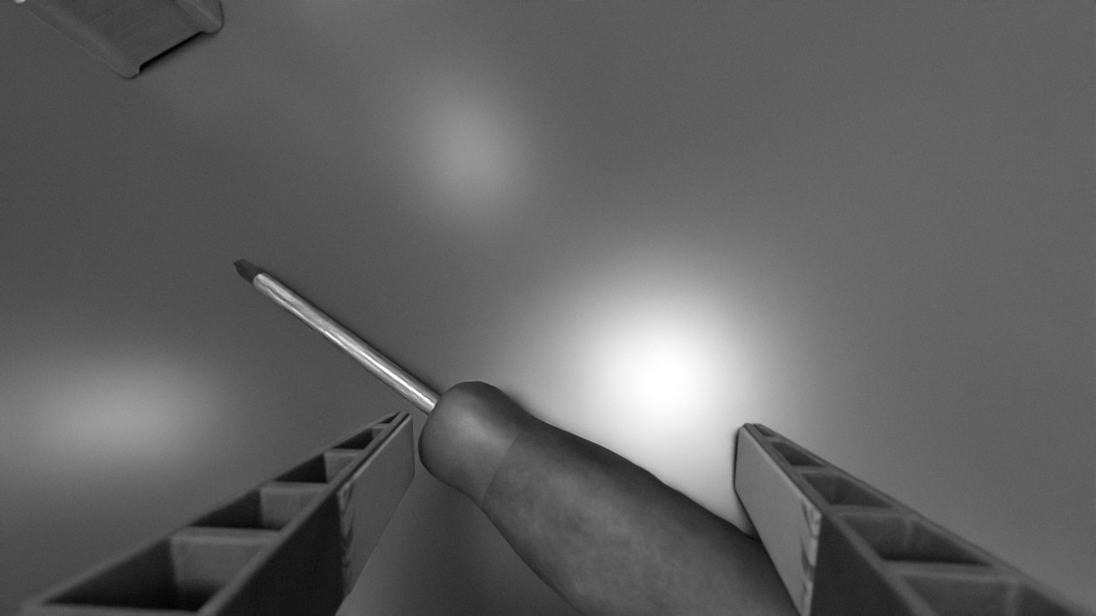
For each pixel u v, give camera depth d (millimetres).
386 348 154
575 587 96
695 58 158
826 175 137
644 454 127
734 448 122
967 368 115
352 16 204
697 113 152
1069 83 128
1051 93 129
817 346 124
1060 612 58
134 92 224
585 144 158
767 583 88
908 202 129
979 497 108
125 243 196
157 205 199
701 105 152
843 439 117
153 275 188
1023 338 114
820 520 78
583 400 134
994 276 119
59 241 207
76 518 163
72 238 205
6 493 173
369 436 109
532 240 153
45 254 206
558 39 174
